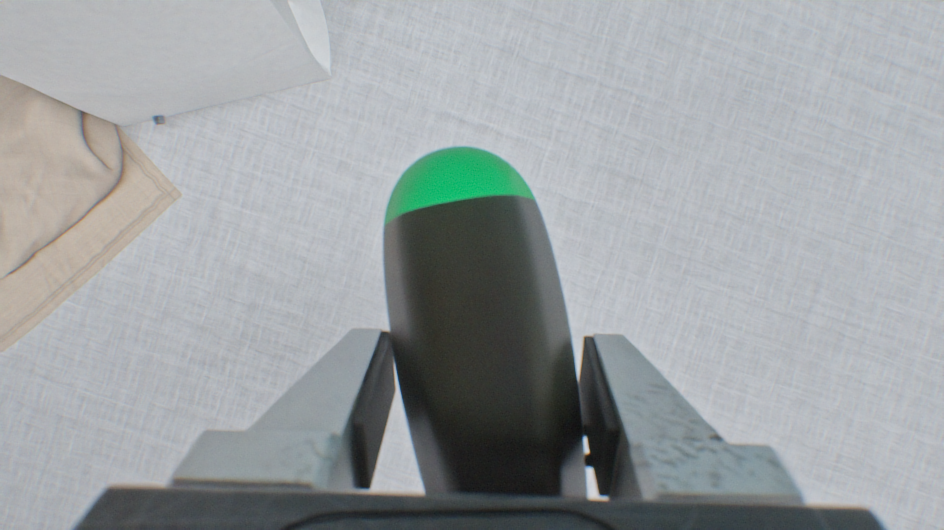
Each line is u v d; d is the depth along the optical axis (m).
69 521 0.386
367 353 0.103
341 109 0.388
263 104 0.385
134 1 0.221
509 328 0.092
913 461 0.413
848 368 0.409
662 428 0.084
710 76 0.399
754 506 0.058
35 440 0.384
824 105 0.403
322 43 0.380
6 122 0.331
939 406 0.412
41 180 0.354
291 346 0.390
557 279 0.105
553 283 0.103
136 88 0.300
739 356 0.405
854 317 0.408
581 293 0.398
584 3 0.394
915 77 0.406
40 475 0.384
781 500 0.069
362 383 0.095
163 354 0.386
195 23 0.251
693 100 0.399
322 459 0.073
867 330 0.409
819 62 0.403
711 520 0.057
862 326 0.408
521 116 0.394
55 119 0.334
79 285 0.381
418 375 0.095
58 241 0.380
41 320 0.381
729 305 0.404
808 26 0.402
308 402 0.089
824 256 0.406
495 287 0.093
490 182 0.098
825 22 0.402
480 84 0.392
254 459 0.073
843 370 0.409
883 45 0.404
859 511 0.058
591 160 0.397
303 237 0.389
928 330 0.411
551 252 0.105
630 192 0.398
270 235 0.388
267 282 0.388
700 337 0.403
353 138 0.389
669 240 0.401
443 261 0.094
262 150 0.386
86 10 0.217
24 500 0.384
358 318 0.392
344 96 0.388
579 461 0.101
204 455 0.074
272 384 0.390
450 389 0.091
